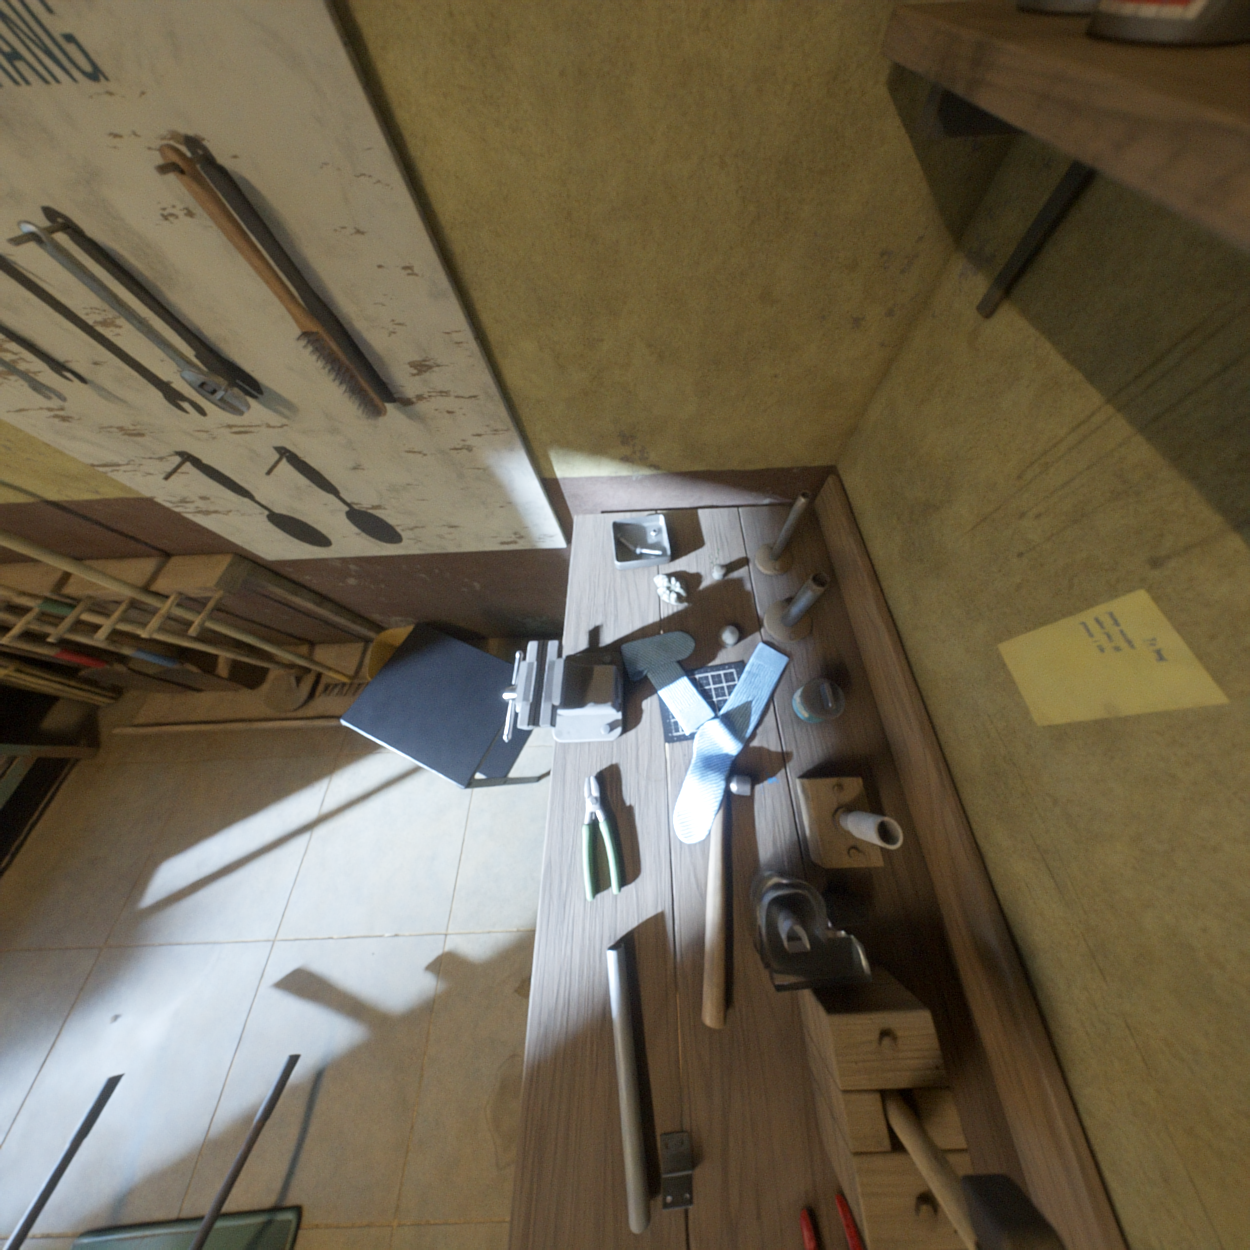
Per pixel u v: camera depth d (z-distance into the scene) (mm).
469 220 408
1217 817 253
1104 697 314
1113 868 314
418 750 911
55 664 1627
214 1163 951
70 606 926
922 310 504
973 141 370
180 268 422
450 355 519
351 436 634
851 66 327
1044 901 374
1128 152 152
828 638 677
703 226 420
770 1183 389
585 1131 409
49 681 1367
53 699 1551
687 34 310
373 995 1094
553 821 550
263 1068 1029
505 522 863
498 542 935
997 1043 412
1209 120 130
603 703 560
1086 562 324
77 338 482
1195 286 253
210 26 289
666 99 340
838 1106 350
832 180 391
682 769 579
